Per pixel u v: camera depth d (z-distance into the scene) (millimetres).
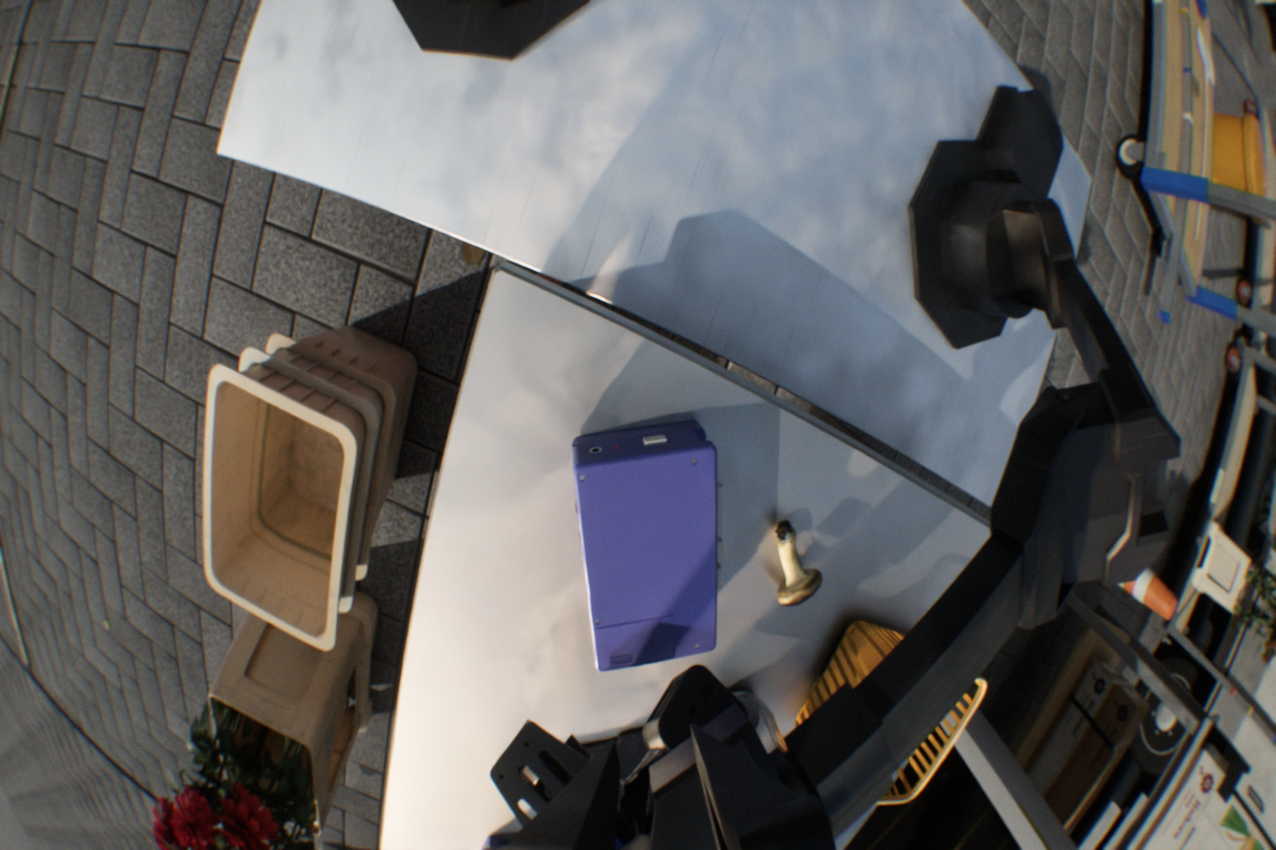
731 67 413
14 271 472
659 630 346
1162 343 1136
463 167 404
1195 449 1408
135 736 922
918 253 483
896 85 435
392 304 772
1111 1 748
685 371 341
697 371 342
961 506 439
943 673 180
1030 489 185
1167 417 1261
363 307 763
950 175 463
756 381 915
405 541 891
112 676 848
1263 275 1006
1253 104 824
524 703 399
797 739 183
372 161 385
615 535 319
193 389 726
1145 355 1124
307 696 672
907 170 464
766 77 420
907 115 446
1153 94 678
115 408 687
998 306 436
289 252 709
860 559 413
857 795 171
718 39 403
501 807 435
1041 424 189
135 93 514
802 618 420
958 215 449
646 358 334
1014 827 691
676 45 400
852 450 381
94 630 798
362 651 873
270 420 570
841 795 169
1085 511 192
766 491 377
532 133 406
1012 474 196
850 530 402
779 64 417
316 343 598
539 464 343
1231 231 1113
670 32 396
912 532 417
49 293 547
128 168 559
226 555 502
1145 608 1640
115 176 551
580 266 447
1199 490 1536
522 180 416
